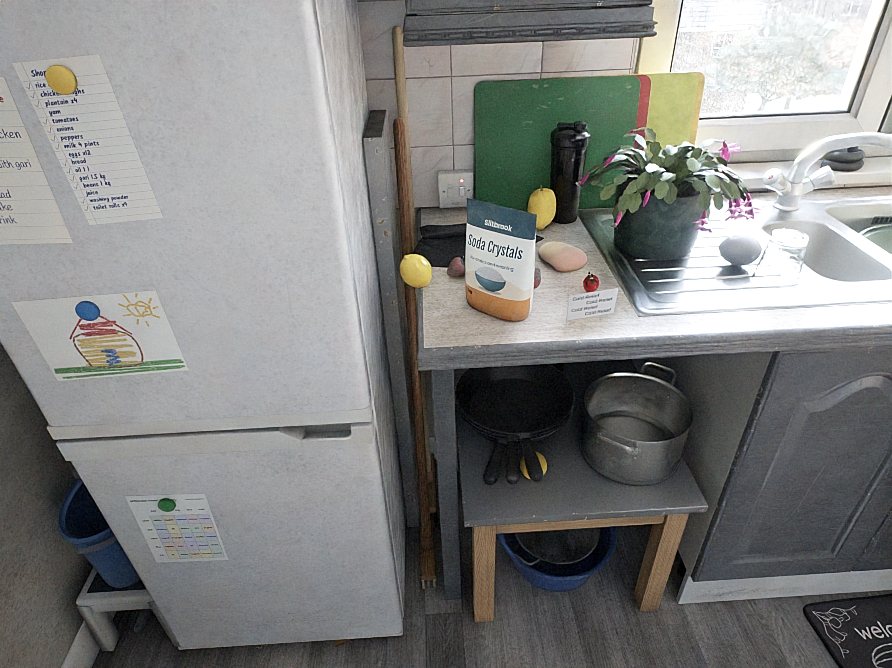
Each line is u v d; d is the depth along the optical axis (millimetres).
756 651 1409
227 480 1061
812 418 1101
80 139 703
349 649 1442
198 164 729
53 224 763
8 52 646
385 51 1241
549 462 1343
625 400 1431
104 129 698
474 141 1361
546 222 1290
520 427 1406
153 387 929
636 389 1405
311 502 1108
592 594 1544
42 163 718
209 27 643
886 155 1539
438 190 1426
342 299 855
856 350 1010
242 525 1137
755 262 1171
